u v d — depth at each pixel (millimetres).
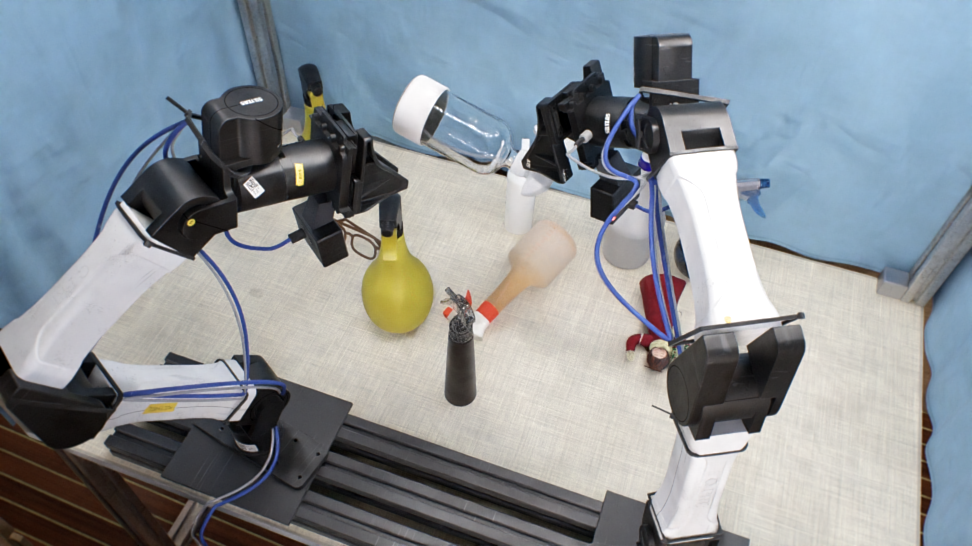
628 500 1076
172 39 1245
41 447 2010
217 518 1909
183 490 1116
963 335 1193
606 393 1232
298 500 1063
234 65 1450
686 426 743
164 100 1284
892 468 1166
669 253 1412
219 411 968
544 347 1281
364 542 1038
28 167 1045
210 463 1092
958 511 1025
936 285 1306
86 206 1176
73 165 1126
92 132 1132
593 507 1075
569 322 1313
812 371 1267
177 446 1113
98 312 745
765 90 1200
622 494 1130
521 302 1336
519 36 1287
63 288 737
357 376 1238
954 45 1055
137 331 1279
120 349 1257
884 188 1262
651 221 785
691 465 796
